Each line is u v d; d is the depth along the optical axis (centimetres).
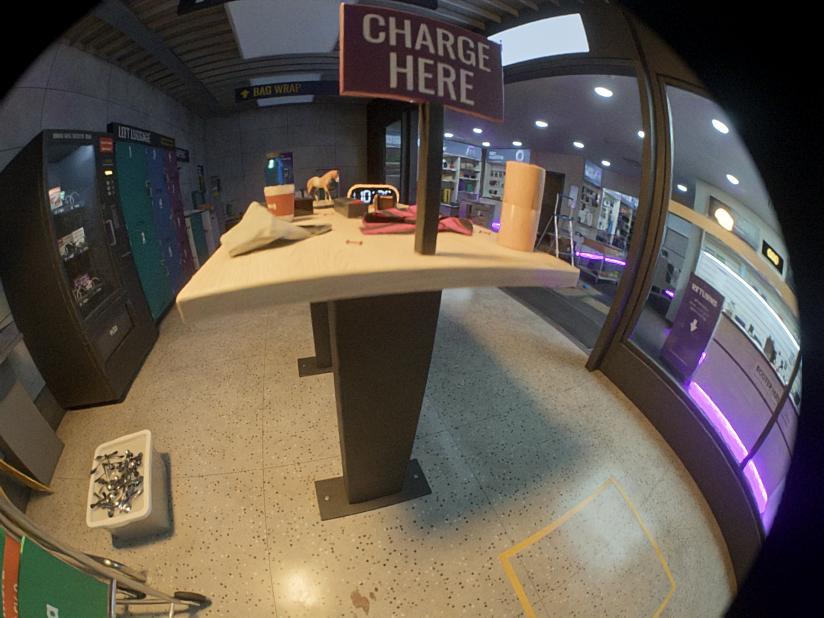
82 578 21.8
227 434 125.3
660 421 105.1
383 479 90.5
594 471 97.9
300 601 67.5
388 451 79.9
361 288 29.9
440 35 15.0
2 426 48.9
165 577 65.0
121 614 44.7
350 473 82.4
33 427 75.5
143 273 184.3
